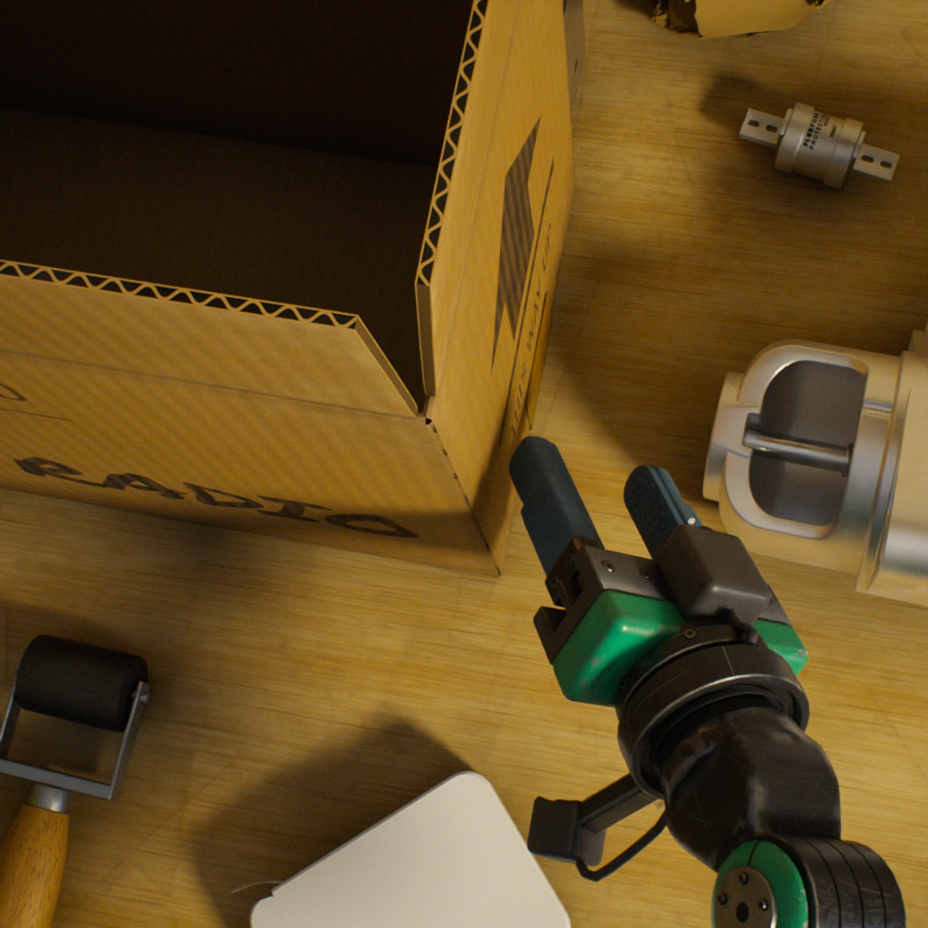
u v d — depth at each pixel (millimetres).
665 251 653
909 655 602
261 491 537
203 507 594
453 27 546
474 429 473
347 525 571
